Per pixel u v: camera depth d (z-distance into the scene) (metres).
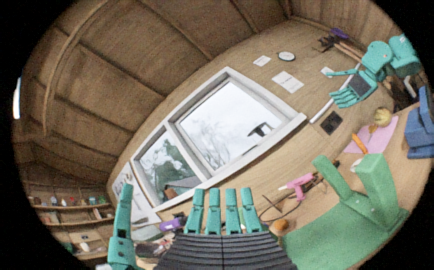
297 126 0.557
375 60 0.078
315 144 0.501
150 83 0.853
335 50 0.504
